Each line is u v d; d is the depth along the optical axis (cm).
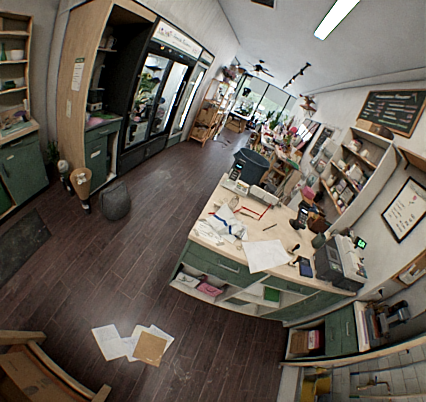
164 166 252.3
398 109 60.1
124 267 112.3
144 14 56.5
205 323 100.6
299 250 80.8
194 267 81.9
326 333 62.4
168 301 106.5
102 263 102.9
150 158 253.9
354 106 149.4
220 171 310.4
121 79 111.4
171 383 43.8
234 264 70.3
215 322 104.0
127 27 74.8
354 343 35.0
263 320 115.6
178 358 65.2
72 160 115.8
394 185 66.1
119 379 31.5
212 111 314.6
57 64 56.1
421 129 36.1
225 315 112.6
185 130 334.5
